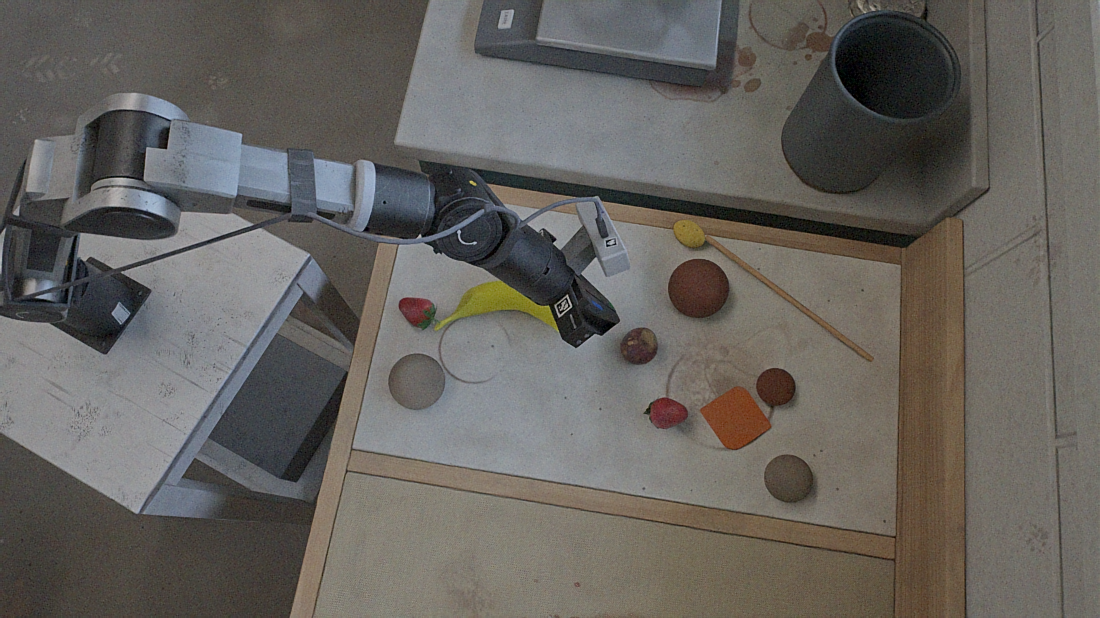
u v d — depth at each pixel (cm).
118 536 154.2
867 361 85.5
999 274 73.0
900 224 87.1
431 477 80.9
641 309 86.7
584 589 77.7
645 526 79.7
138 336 84.1
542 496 80.6
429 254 88.2
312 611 76.8
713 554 79.0
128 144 52.0
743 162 88.1
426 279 87.2
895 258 89.5
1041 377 64.2
